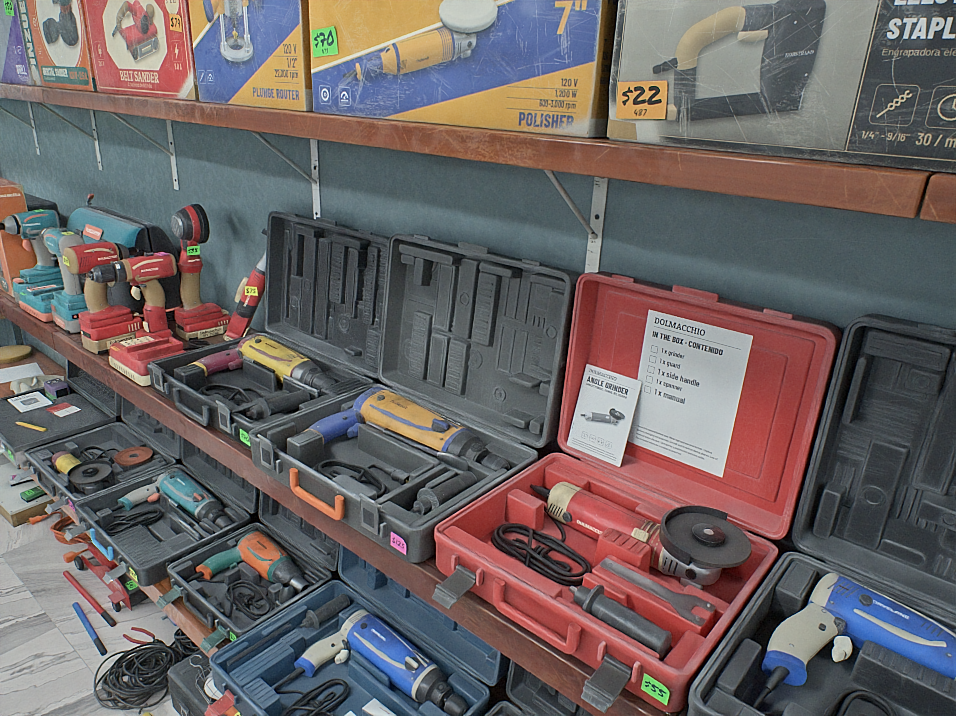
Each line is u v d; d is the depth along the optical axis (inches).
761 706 30.52
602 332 44.76
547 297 46.86
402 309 56.05
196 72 42.96
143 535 74.32
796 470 36.88
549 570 38.19
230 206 71.72
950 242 31.85
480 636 37.10
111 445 96.11
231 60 40.18
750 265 38.12
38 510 121.48
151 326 66.81
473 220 50.46
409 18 30.58
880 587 35.27
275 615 63.38
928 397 33.63
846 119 20.54
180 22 42.60
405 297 55.71
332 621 64.89
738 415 39.83
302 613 64.66
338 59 34.20
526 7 26.64
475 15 28.26
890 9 19.19
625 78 24.79
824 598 33.87
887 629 32.12
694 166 22.92
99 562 111.57
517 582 34.46
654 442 43.83
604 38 25.36
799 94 21.20
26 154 106.36
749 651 31.50
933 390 32.33
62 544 115.38
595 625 31.87
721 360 39.78
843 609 33.32
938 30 18.61
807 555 40.26
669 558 37.92
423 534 38.46
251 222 69.89
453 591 35.78
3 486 125.07
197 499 79.69
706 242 39.42
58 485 82.51
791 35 20.94
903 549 35.87
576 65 25.91
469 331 51.43
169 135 75.99
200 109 41.82
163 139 77.31
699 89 23.15
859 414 35.77
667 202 40.34
